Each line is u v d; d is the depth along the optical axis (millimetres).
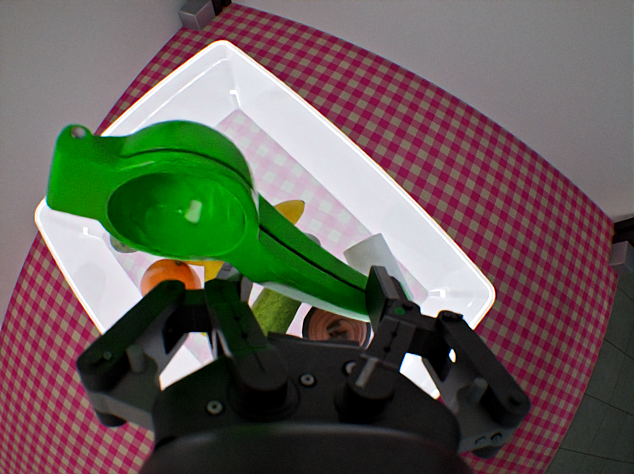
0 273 283
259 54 383
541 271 345
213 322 103
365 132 366
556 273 345
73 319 317
